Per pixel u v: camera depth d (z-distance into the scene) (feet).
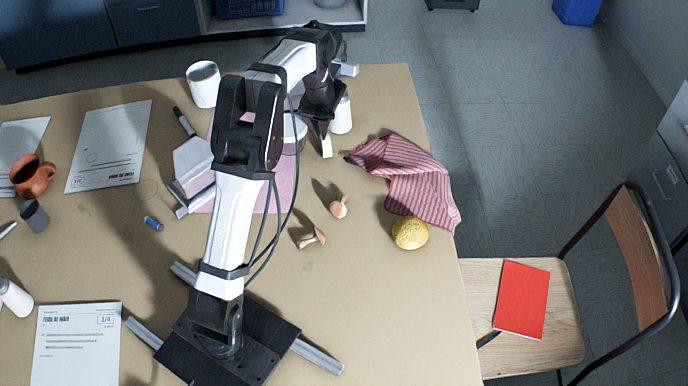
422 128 3.726
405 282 2.908
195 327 2.350
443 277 2.925
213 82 3.717
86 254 3.012
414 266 2.977
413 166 3.410
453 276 2.928
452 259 3.004
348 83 4.065
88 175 3.445
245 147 2.103
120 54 8.657
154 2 7.609
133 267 2.960
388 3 9.569
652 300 2.808
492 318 3.778
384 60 8.284
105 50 8.524
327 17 8.564
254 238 3.108
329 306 2.814
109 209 3.251
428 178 3.396
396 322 2.746
